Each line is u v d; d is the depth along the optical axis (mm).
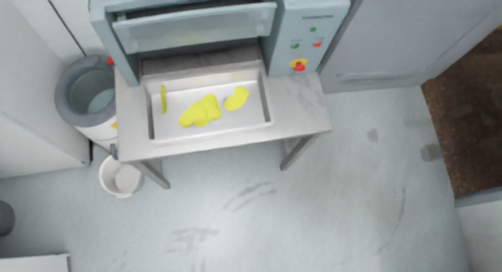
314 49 970
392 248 1719
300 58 1012
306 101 1099
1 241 1566
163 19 763
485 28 1367
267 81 1112
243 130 1001
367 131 1925
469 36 1437
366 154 1880
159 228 1675
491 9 1206
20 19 1061
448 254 1723
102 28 747
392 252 1712
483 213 1580
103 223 1657
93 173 1735
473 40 1482
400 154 1895
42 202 1660
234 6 780
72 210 1663
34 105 1138
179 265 1624
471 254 1687
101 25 735
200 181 1768
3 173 1509
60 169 1629
